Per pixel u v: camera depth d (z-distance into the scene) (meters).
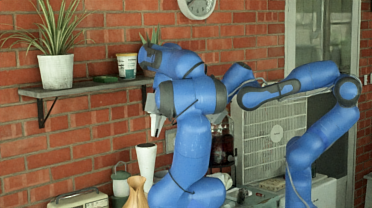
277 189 2.733
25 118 2.089
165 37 2.565
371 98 4.188
